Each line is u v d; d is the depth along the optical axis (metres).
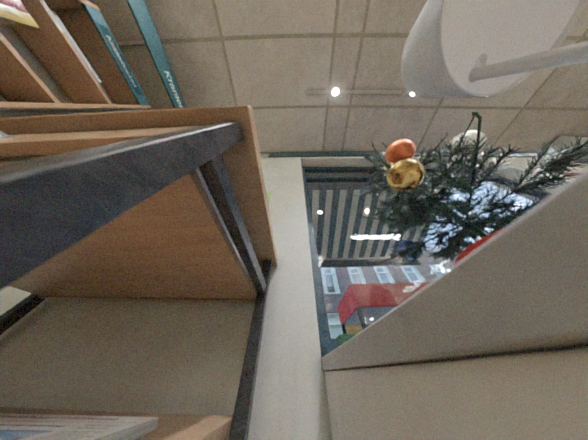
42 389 0.316
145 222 0.219
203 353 0.371
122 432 0.154
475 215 0.242
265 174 1.402
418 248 0.309
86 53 1.011
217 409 0.297
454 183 0.213
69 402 0.302
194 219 0.215
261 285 0.404
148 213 0.206
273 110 1.732
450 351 0.053
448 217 0.247
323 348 0.468
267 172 1.445
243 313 0.448
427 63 0.187
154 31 1.133
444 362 0.057
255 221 0.411
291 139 1.954
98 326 0.417
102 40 0.936
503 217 0.237
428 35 0.170
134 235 0.239
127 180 0.079
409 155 0.289
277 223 0.803
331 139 1.953
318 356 0.365
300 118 1.790
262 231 0.439
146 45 1.085
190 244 0.256
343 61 1.448
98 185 0.067
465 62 0.171
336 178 1.625
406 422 0.077
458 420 0.051
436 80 0.192
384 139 1.947
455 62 0.171
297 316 0.440
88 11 0.855
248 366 0.312
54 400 0.304
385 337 0.094
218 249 0.265
